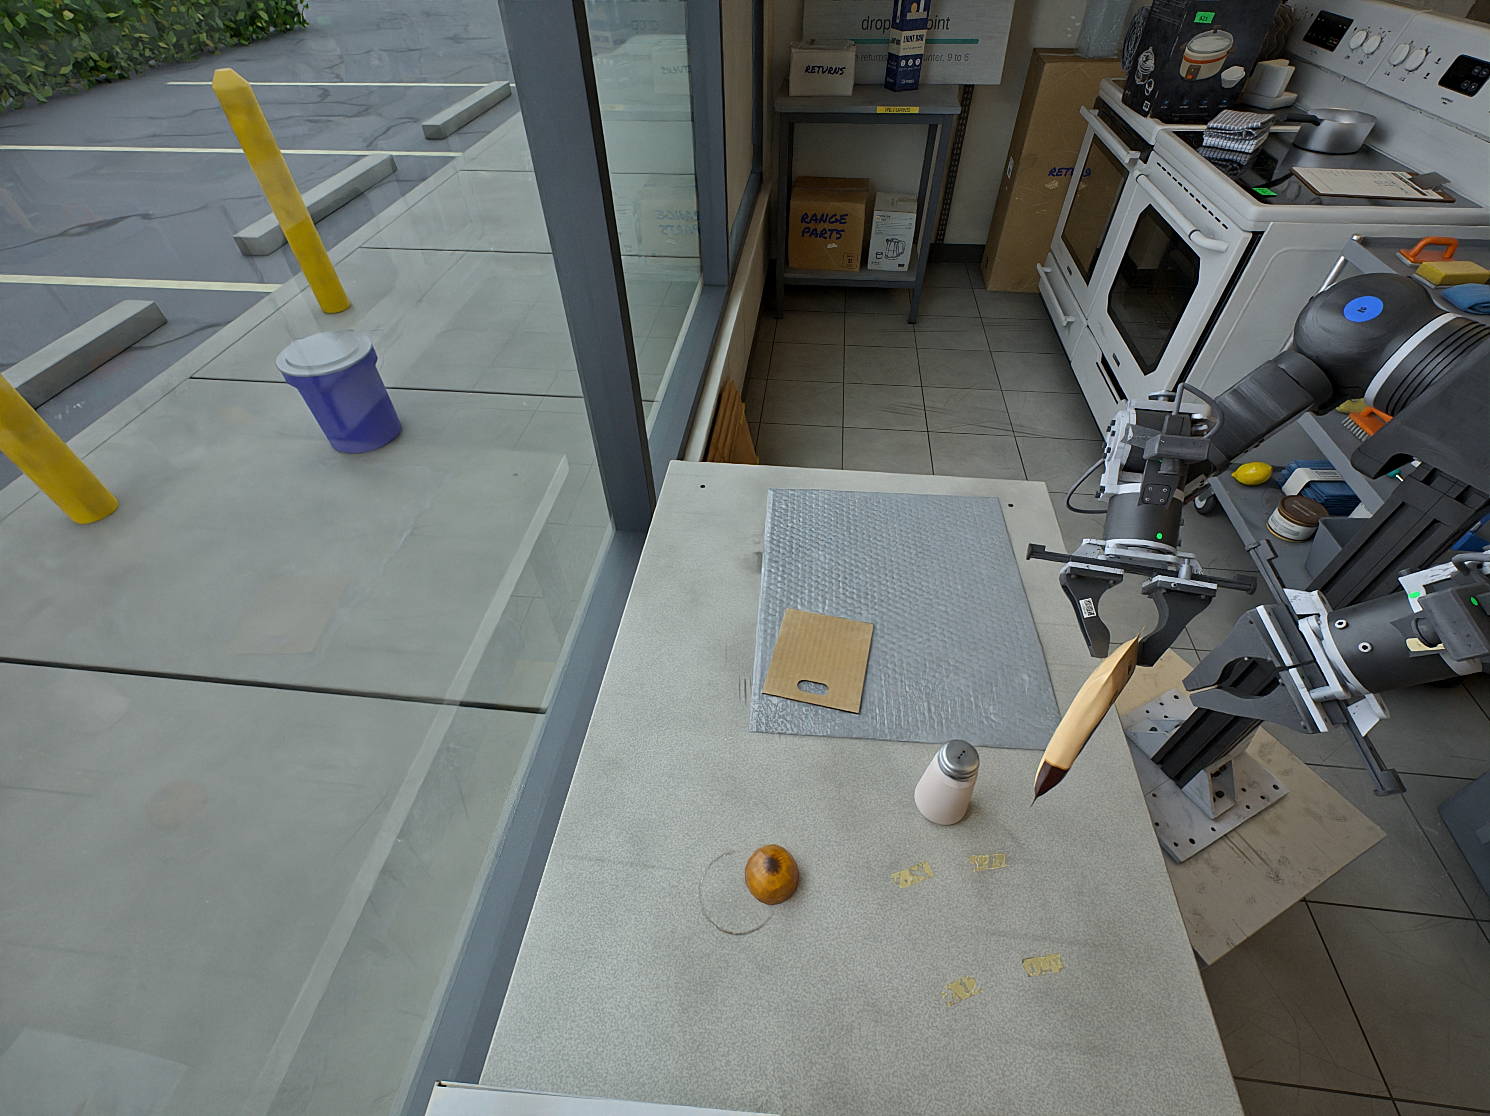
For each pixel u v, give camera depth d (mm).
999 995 611
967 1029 594
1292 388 690
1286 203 1684
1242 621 473
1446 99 1774
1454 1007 1264
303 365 2289
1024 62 3018
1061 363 2917
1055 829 715
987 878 682
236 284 3969
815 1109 557
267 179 2941
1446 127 1791
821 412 2685
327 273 3274
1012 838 709
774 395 2778
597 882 686
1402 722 1681
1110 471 581
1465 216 1626
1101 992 611
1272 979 1301
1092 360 2576
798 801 742
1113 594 1991
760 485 1124
